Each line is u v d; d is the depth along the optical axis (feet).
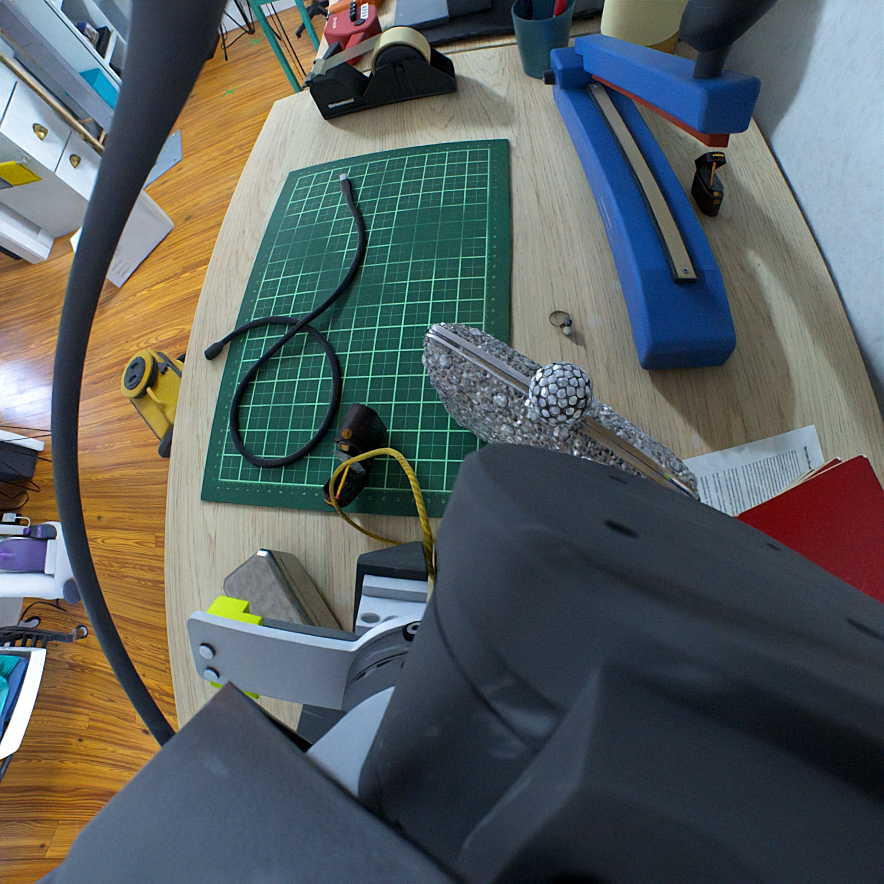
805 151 1.274
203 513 1.423
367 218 1.592
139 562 4.776
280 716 1.198
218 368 1.563
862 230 1.101
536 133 1.587
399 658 0.386
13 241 7.071
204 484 1.438
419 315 1.430
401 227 1.545
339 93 1.712
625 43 0.986
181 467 1.490
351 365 1.432
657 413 1.219
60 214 7.190
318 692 0.445
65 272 7.208
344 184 1.635
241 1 8.387
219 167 6.639
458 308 1.410
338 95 1.724
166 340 5.577
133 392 3.818
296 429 1.414
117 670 0.179
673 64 0.718
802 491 0.844
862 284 1.122
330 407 1.380
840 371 1.108
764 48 1.428
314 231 1.631
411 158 1.649
